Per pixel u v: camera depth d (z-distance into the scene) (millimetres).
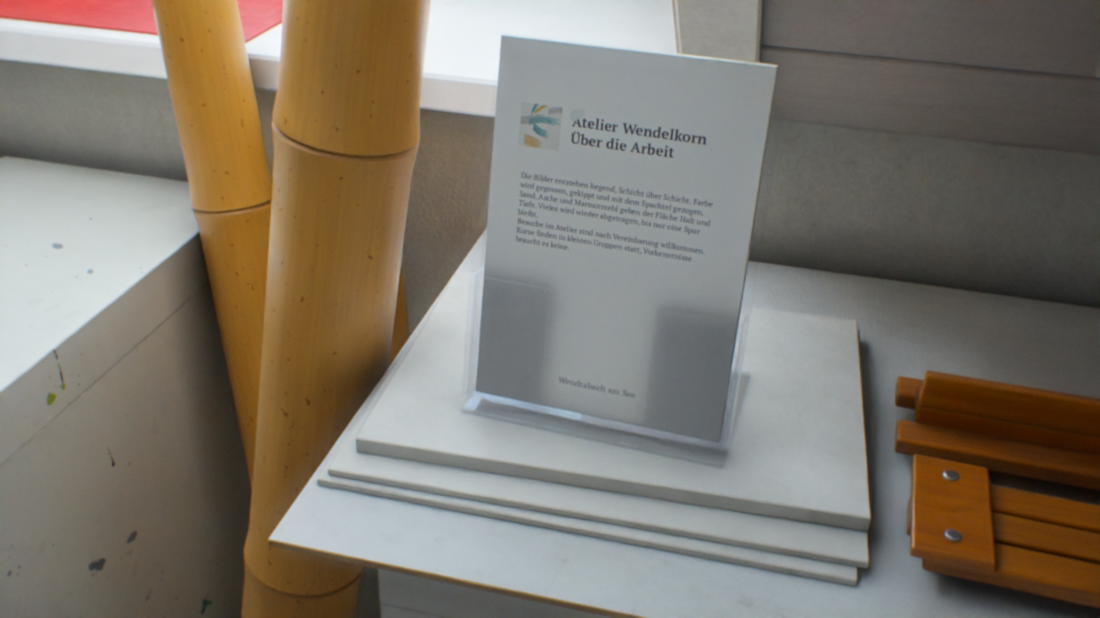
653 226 580
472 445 613
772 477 594
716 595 543
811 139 823
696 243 575
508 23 964
